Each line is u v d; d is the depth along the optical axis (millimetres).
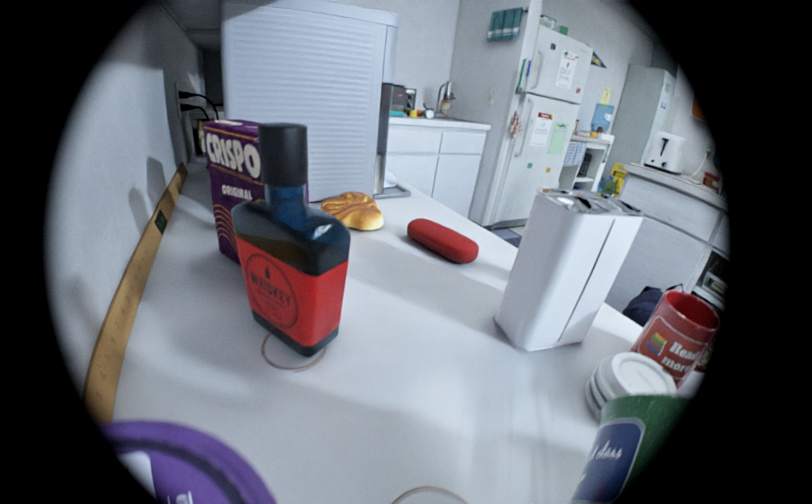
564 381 316
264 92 578
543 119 2352
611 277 324
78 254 245
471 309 421
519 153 2343
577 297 327
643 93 3597
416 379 308
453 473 225
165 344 309
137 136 463
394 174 2145
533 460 236
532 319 335
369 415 267
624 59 3595
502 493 211
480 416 274
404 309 408
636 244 1404
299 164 259
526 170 2533
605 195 347
